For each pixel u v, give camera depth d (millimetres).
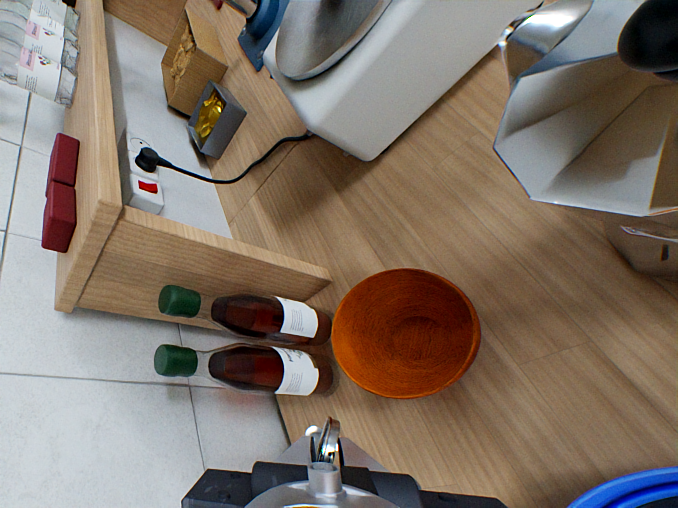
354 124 342
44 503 299
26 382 349
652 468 205
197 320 463
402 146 369
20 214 469
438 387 264
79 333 410
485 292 288
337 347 351
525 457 253
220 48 757
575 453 232
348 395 382
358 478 130
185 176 668
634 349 217
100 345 414
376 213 384
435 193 333
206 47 714
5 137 543
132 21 1028
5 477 297
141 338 449
